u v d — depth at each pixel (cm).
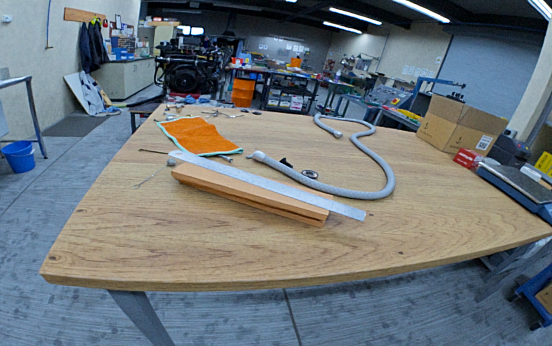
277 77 686.4
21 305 72.5
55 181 156.6
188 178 36.8
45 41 188.3
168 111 75.4
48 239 110.6
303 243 32.3
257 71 399.8
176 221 31.9
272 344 89.0
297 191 37.3
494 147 98.8
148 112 206.6
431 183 58.2
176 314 93.9
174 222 31.6
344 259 30.7
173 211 33.6
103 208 31.0
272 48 1021.8
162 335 48.2
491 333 95.9
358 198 44.2
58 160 182.6
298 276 27.2
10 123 174.0
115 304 90.5
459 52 418.0
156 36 601.2
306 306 109.3
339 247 32.6
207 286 25.1
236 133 65.3
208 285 25.0
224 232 31.7
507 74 323.8
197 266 26.0
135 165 42.6
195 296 104.4
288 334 94.4
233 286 25.9
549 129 113.1
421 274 137.3
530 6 183.2
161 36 602.3
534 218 51.7
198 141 54.6
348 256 31.3
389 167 58.1
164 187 38.2
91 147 213.3
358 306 112.3
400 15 524.2
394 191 50.4
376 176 55.6
